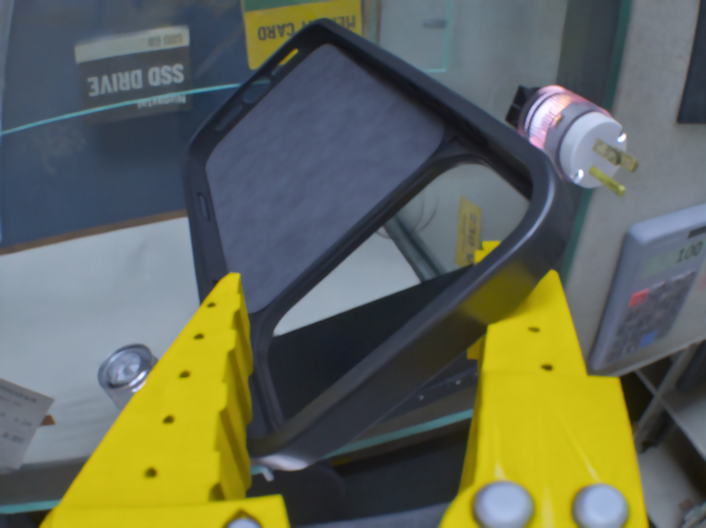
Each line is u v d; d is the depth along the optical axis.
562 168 0.219
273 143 0.171
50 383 0.402
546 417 0.054
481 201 0.437
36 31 0.418
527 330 0.083
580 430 0.052
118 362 0.249
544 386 0.058
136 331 0.459
